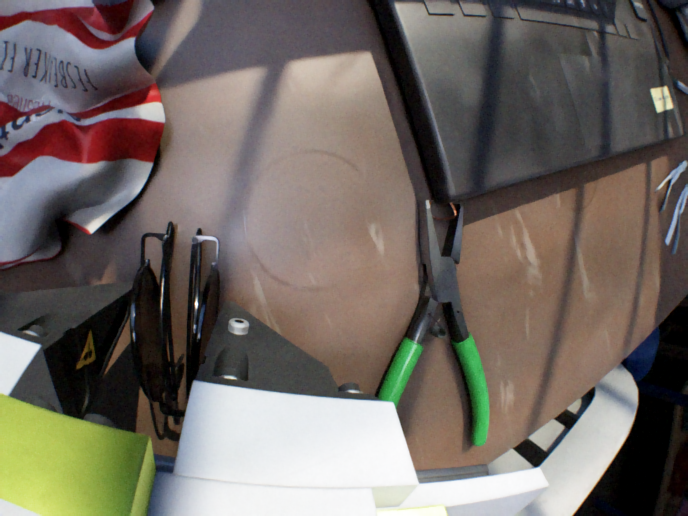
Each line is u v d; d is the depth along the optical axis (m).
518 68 0.175
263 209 0.155
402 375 0.164
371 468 0.056
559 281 0.212
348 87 0.165
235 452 0.051
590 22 0.200
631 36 0.221
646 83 0.226
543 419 0.214
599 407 0.240
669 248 0.269
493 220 0.193
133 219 0.137
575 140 0.190
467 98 0.164
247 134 0.151
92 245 0.131
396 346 0.176
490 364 0.196
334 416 0.064
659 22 0.277
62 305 0.076
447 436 0.188
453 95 0.161
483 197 0.191
